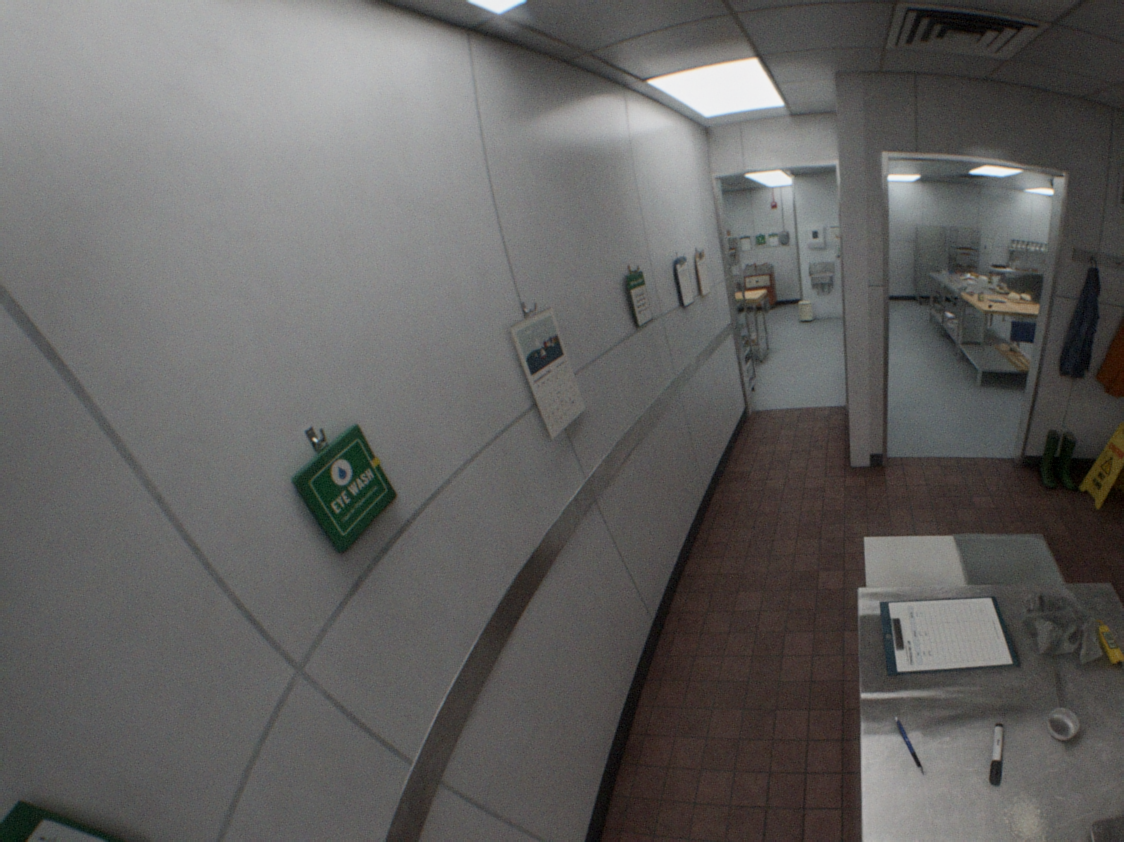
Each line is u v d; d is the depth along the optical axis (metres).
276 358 0.338
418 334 0.704
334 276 0.406
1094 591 1.161
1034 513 2.918
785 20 0.830
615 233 1.525
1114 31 0.614
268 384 0.337
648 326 2.003
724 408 3.460
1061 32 0.737
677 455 2.525
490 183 0.749
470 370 0.917
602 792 1.598
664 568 2.370
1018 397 4.450
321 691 0.519
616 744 1.756
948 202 7.196
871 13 0.797
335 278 0.410
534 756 1.224
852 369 2.837
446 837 0.800
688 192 2.229
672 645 2.237
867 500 3.070
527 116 0.747
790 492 3.184
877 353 2.750
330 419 0.512
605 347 1.627
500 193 0.806
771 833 1.573
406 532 0.771
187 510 0.214
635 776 1.734
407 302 0.638
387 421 0.672
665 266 2.099
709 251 2.790
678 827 1.585
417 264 0.625
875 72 1.435
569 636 1.482
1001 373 5.034
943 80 1.447
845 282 2.405
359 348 0.541
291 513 0.449
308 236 0.299
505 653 1.137
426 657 0.832
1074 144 1.632
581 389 1.494
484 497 1.043
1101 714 0.897
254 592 0.369
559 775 1.343
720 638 2.260
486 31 0.376
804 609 2.379
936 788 0.816
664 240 2.028
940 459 3.456
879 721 0.926
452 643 0.926
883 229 2.151
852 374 2.864
